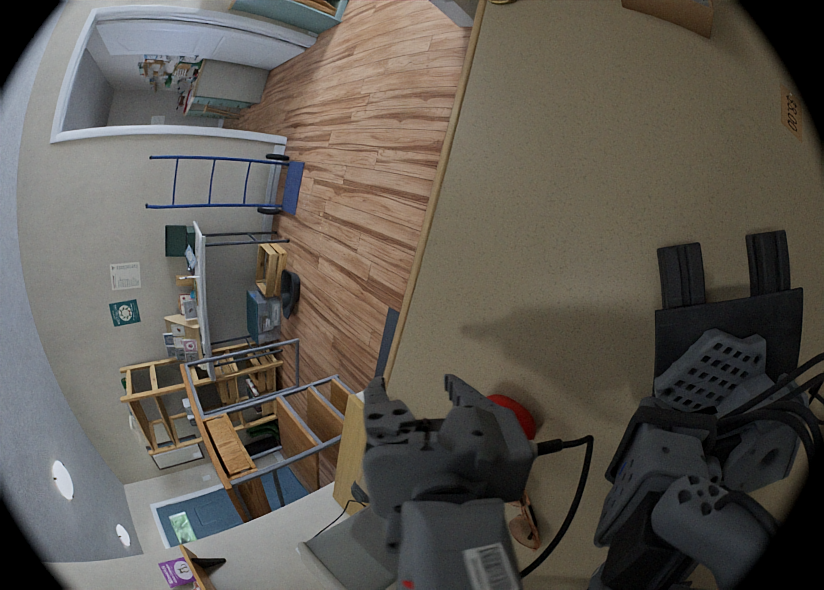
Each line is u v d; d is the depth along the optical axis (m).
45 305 0.857
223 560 0.553
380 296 1.452
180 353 1.894
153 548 1.191
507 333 0.234
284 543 0.748
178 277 1.777
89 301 1.225
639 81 0.115
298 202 1.939
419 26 1.025
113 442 1.542
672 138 0.112
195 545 0.560
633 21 0.090
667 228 0.132
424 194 1.189
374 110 1.322
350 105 1.448
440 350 0.286
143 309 1.656
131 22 0.557
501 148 0.213
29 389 0.524
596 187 0.166
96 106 1.483
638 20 0.086
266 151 1.968
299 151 1.888
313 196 1.790
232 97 2.242
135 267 1.503
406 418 0.105
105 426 1.461
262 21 1.268
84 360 1.246
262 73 2.316
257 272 2.272
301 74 1.839
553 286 0.202
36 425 0.478
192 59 1.848
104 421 1.452
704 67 0.063
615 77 0.128
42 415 0.600
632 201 0.148
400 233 1.310
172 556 0.454
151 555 0.397
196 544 0.567
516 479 0.087
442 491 0.080
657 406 0.100
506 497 0.089
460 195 0.249
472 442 0.087
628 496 0.059
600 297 0.176
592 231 0.175
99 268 1.243
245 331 2.537
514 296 0.227
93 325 1.290
